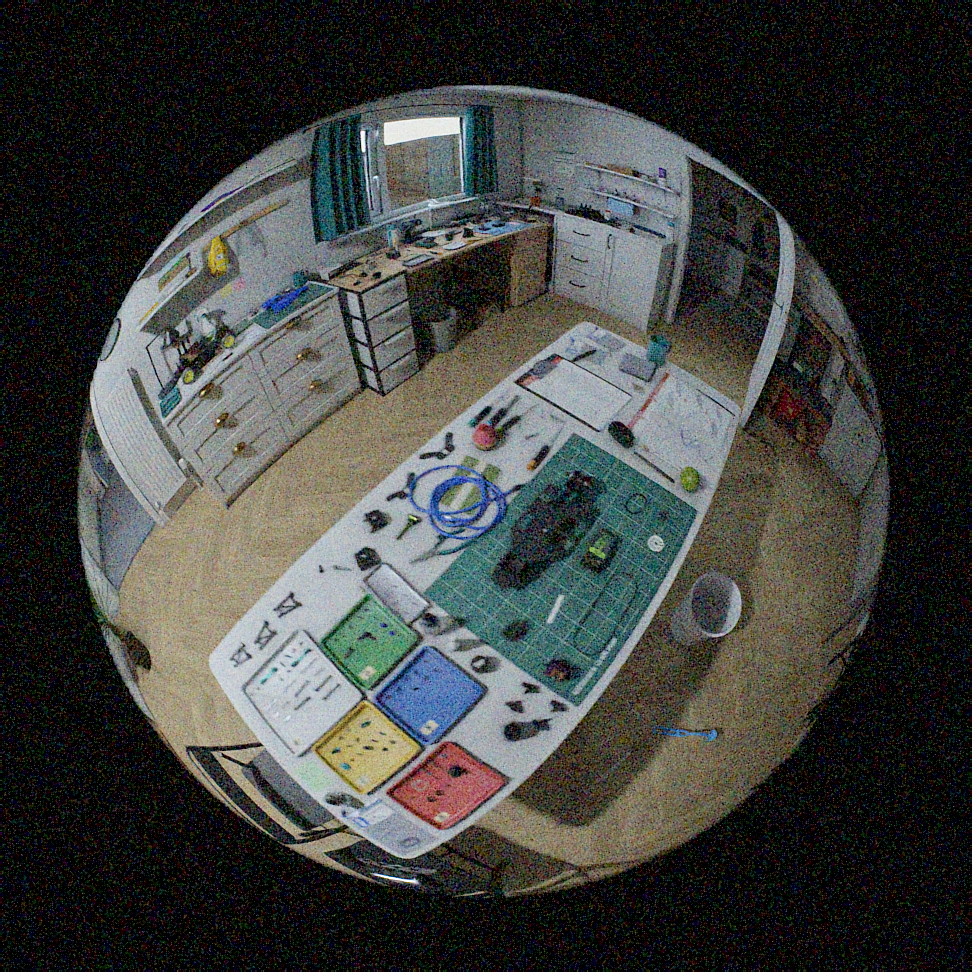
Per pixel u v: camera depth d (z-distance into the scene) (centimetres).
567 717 67.1
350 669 73.2
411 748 63.3
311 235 166.5
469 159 188.0
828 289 94.2
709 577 133.2
